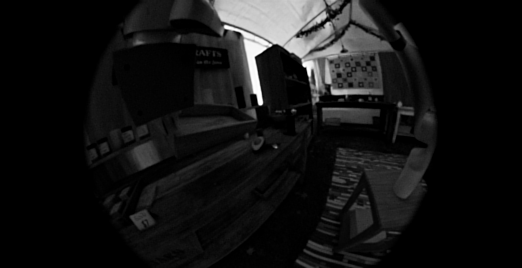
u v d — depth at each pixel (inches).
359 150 43.69
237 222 19.03
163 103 3.01
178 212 5.57
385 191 5.53
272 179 34.44
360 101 50.38
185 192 8.47
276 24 37.79
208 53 25.67
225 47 31.37
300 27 43.13
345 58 55.01
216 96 33.06
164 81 2.52
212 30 1.97
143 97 2.01
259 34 43.40
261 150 17.21
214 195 8.37
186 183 10.14
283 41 55.71
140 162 14.33
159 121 3.75
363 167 30.86
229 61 34.36
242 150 18.52
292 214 24.89
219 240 13.36
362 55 41.42
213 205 7.36
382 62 29.36
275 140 20.42
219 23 2.03
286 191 27.73
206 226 16.89
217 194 8.52
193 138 5.27
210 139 6.99
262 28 38.98
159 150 19.53
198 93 27.51
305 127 24.89
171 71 2.53
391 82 29.55
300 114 79.06
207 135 6.42
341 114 80.93
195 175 11.98
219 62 29.61
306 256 10.10
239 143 22.39
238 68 38.22
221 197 8.14
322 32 48.75
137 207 3.80
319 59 74.22
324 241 12.36
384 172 8.30
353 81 58.91
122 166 9.01
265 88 42.89
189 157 18.46
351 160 39.38
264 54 35.96
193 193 8.47
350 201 13.66
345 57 54.56
